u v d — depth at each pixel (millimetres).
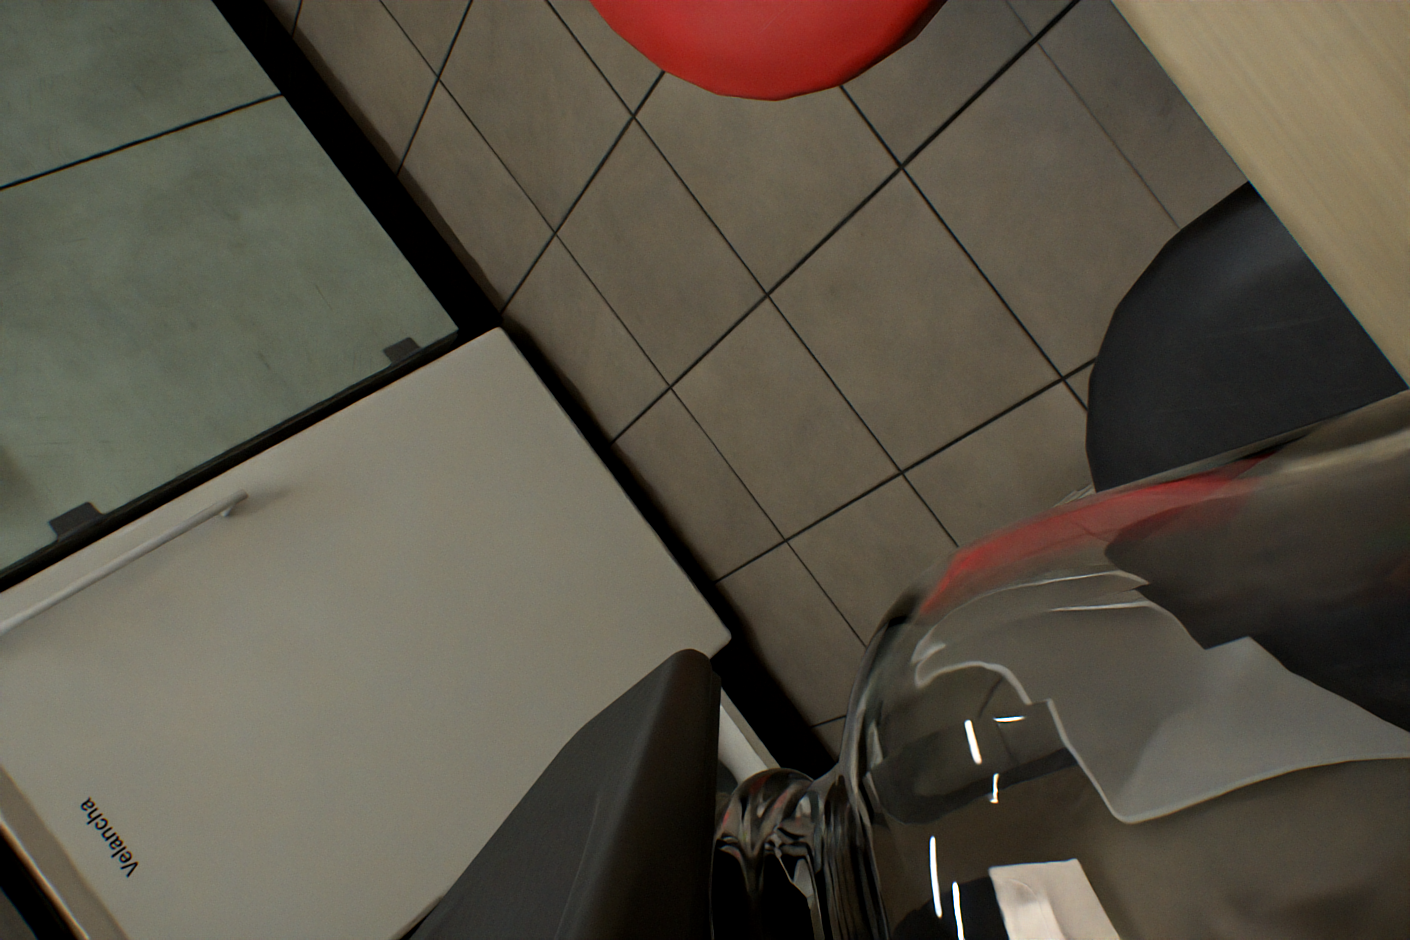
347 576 1390
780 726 1650
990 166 1031
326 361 1474
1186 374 498
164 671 1263
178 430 1359
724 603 1664
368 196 1658
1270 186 152
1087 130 956
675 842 59
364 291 1535
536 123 1421
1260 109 148
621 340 1521
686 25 589
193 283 1432
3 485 1254
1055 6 924
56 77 1449
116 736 1220
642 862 56
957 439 1216
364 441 1462
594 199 1418
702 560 1648
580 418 1681
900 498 1313
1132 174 949
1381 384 446
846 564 1435
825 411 1325
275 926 1223
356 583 1392
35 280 1348
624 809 60
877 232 1150
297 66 1683
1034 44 952
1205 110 153
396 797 1324
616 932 52
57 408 1307
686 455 1550
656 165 1315
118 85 1483
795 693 1654
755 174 1221
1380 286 149
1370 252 148
